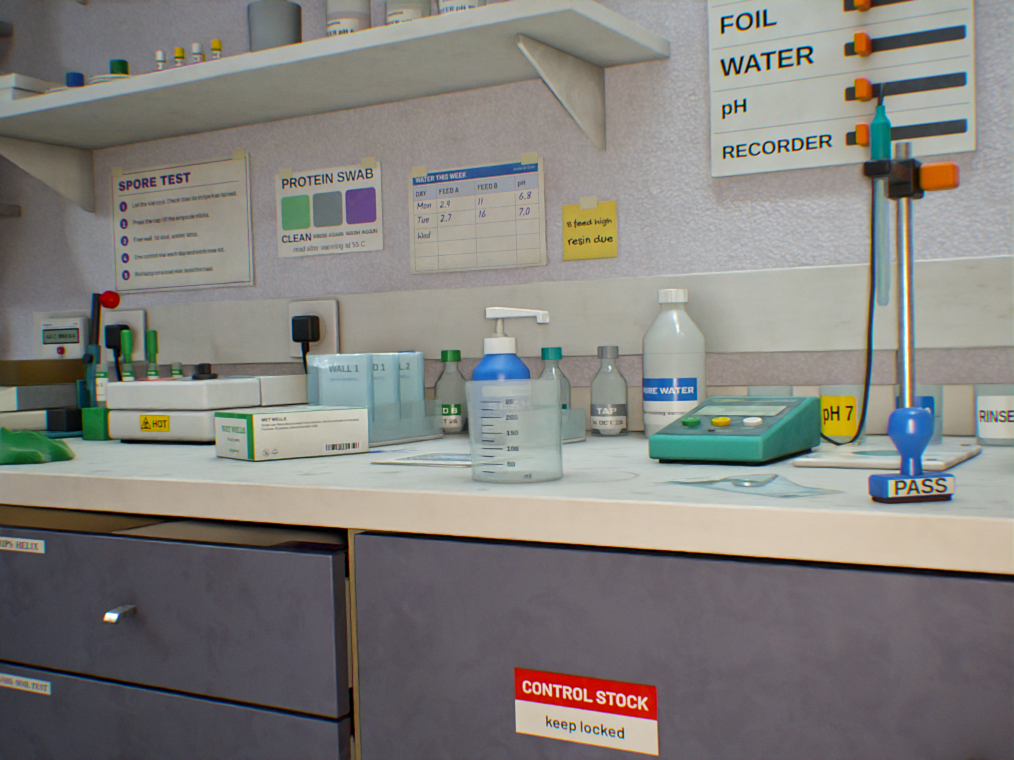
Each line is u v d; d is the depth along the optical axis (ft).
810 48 4.399
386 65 4.718
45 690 3.749
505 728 2.875
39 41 6.644
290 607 3.210
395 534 3.056
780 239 4.531
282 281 5.815
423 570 2.978
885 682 2.403
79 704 3.672
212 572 3.354
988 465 3.201
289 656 3.220
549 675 2.803
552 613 2.793
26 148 6.095
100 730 3.627
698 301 4.557
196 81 4.910
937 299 4.107
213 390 4.652
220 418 4.048
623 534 2.667
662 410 4.387
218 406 4.677
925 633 2.358
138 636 3.521
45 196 6.679
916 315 4.146
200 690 3.400
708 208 4.673
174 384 4.697
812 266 4.334
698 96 4.673
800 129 4.433
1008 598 2.275
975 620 2.308
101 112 5.474
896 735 2.396
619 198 4.868
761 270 4.425
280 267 5.817
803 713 2.493
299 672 3.205
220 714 3.364
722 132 4.588
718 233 4.657
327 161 5.637
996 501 2.484
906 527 2.348
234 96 5.208
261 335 5.706
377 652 3.065
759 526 2.503
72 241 6.581
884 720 2.407
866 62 4.298
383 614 3.049
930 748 2.363
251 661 3.293
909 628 2.373
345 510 3.072
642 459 3.621
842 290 4.273
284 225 5.776
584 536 2.718
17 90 5.843
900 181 3.431
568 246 4.985
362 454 4.058
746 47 4.524
